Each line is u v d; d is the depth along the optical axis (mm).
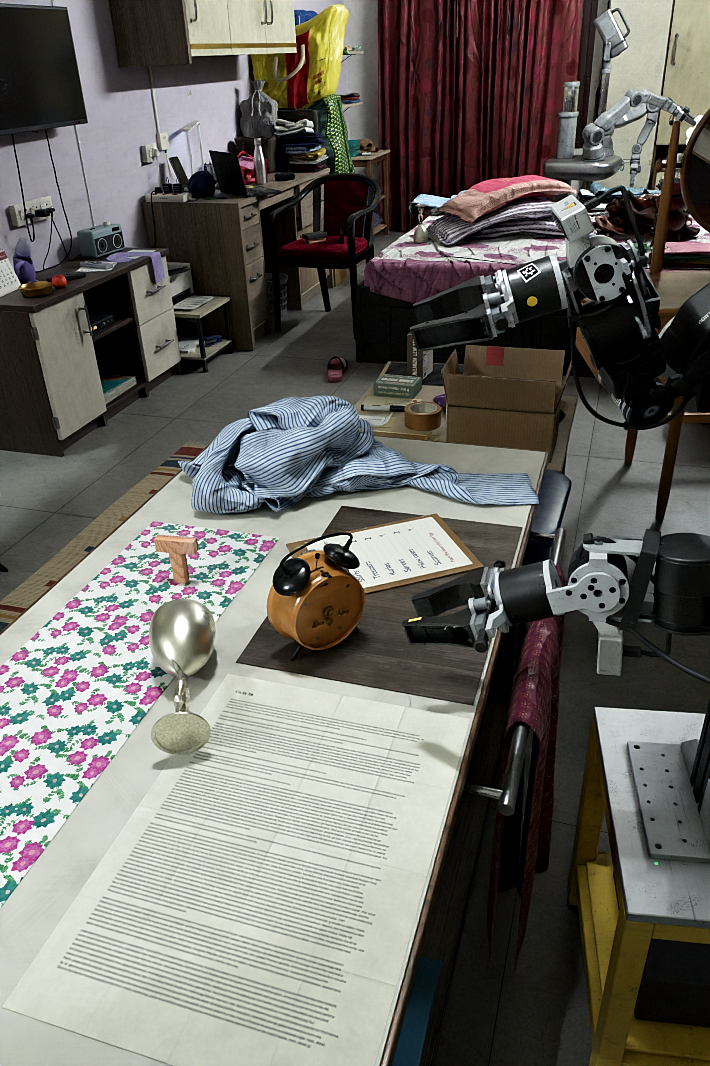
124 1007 648
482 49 6370
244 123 5126
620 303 871
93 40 3746
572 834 1663
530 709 1046
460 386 2029
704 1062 1154
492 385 1999
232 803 822
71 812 820
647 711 1286
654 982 1144
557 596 778
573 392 3770
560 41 6209
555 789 1765
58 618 1108
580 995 1381
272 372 4166
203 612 990
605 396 3713
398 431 2287
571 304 891
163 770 864
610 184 6544
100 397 3534
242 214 4219
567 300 873
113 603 1133
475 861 1440
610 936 1308
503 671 1725
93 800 833
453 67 6539
